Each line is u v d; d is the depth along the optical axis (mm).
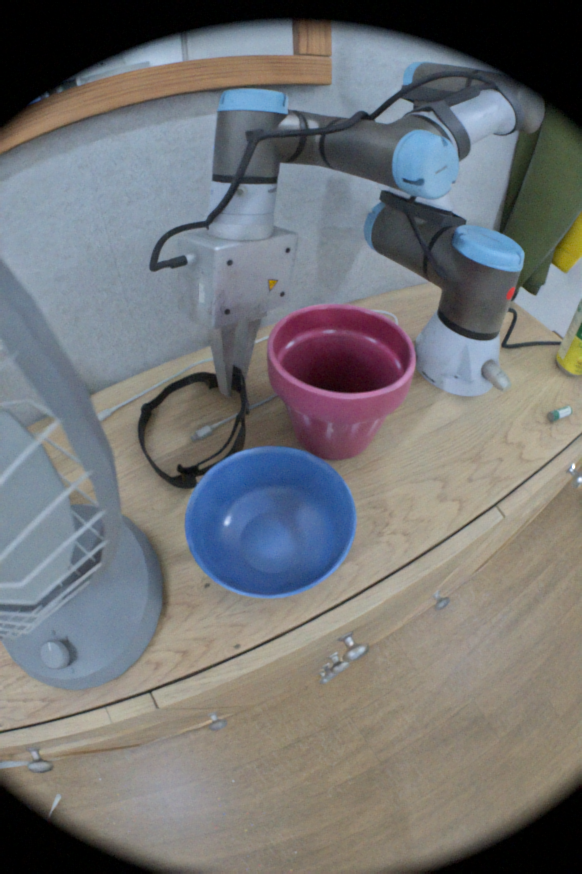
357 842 675
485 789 733
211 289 330
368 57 287
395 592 344
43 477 129
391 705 952
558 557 1184
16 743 234
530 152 456
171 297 478
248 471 378
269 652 315
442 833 657
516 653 1001
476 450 436
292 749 884
